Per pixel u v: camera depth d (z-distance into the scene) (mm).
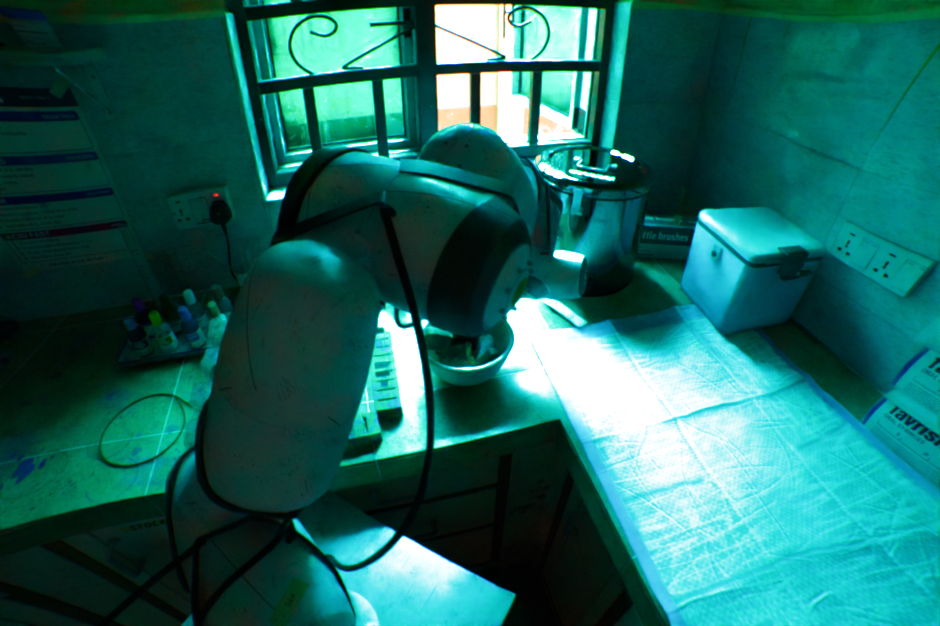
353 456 714
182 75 797
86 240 917
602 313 1018
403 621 576
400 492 881
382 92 1014
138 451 689
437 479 885
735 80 1035
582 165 1006
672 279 1129
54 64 620
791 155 923
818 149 853
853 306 831
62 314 995
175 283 1052
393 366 849
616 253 1004
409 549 671
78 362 861
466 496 961
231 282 1100
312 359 260
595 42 1110
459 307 299
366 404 806
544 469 981
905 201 711
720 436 727
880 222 755
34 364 853
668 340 936
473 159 376
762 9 919
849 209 810
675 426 747
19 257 895
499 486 972
